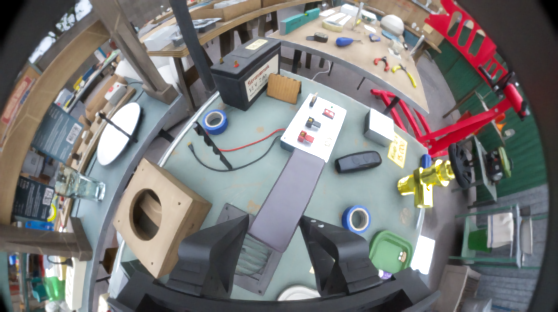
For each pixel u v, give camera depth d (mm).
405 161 260
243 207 218
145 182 159
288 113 280
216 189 225
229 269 84
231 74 193
